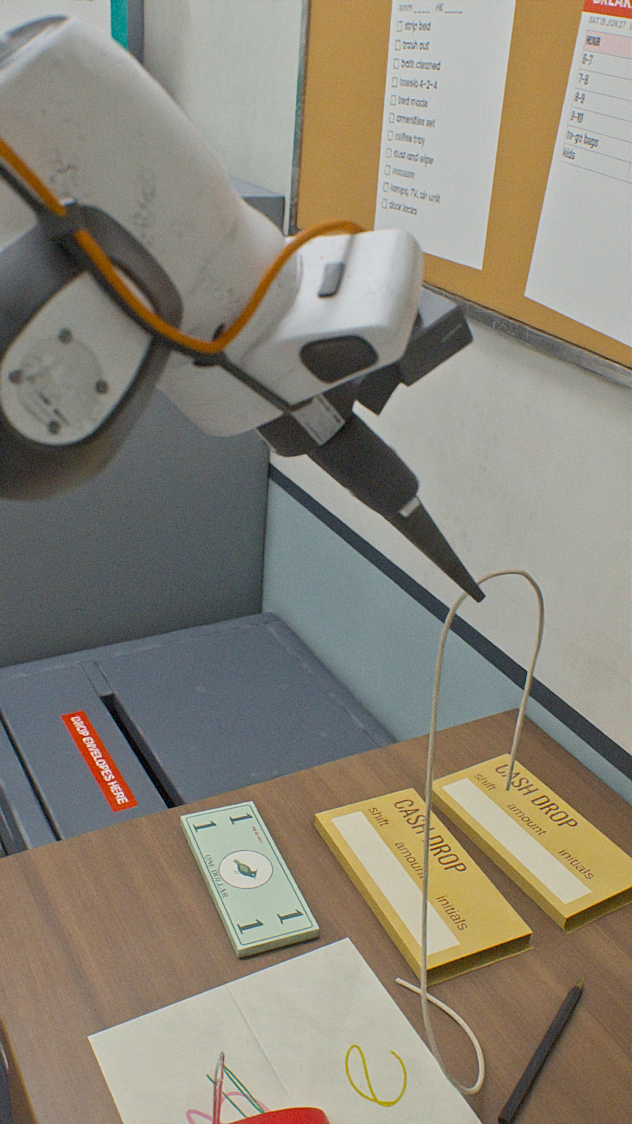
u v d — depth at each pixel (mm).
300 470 1475
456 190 1049
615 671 988
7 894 841
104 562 1494
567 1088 724
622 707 988
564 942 839
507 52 953
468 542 1156
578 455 982
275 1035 744
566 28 888
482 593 624
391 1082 718
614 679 991
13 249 376
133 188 397
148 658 1480
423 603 1256
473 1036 751
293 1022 754
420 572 1251
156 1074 710
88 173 388
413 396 1201
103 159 389
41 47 372
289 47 1306
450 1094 713
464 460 1137
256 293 431
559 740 1077
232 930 813
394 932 823
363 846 900
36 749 1286
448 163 1053
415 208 1114
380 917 842
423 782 1001
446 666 1236
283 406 460
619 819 975
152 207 403
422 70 1064
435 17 1032
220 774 1269
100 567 1495
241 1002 766
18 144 376
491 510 1111
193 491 1512
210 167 422
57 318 376
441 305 516
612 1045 757
